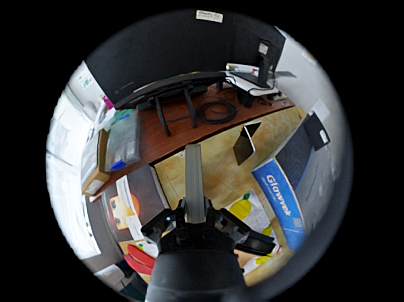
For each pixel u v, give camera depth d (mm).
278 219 225
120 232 181
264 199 266
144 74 153
